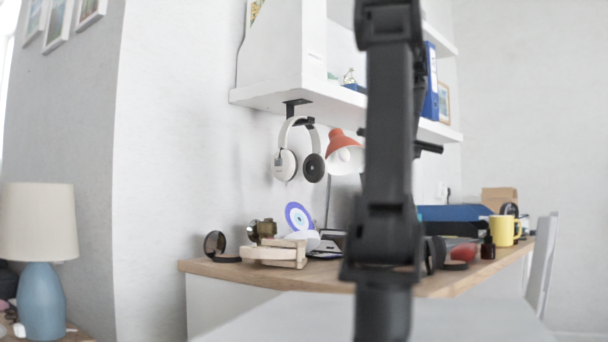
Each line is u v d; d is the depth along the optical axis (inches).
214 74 47.55
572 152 89.75
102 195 39.22
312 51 44.36
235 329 18.62
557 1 91.08
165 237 42.21
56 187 35.50
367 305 16.25
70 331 38.94
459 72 108.63
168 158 42.78
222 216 48.03
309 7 44.27
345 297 25.43
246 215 50.82
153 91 41.47
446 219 70.19
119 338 37.45
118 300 37.74
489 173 103.07
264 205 53.16
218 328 18.67
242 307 36.76
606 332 81.12
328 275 34.38
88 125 42.12
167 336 41.64
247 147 51.24
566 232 89.97
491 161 102.82
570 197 89.77
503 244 50.04
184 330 43.31
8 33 102.72
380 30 20.25
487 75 103.74
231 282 37.71
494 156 102.36
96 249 39.89
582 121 88.18
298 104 48.96
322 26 45.80
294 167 44.62
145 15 40.55
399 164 17.85
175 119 43.51
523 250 49.79
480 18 104.69
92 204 40.66
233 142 49.57
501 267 40.56
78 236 42.87
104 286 38.74
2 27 97.92
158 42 41.84
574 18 88.51
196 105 45.60
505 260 41.90
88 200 41.32
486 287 59.69
